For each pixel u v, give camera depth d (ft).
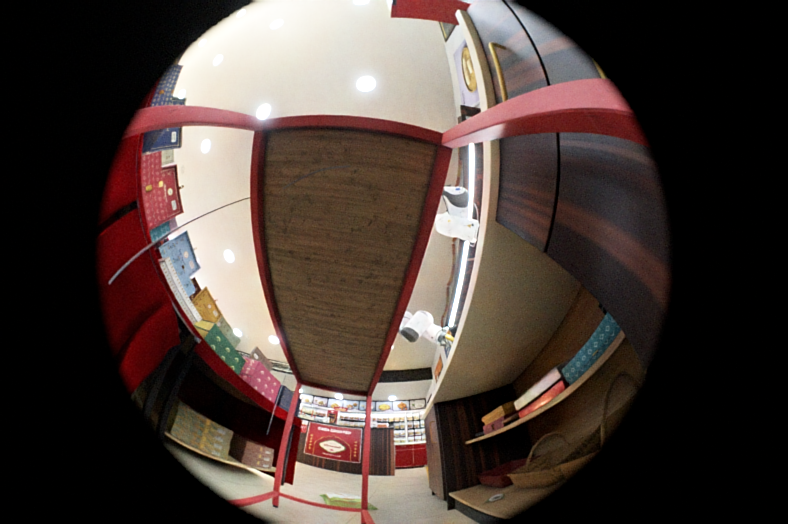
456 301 5.176
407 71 4.112
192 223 6.731
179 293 1.194
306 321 1.793
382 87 4.519
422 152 1.043
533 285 1.435
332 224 1.287
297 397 2.293
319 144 1.009
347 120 0.872
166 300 0.908
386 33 2.974
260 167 1.008
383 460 5.630
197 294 2.807
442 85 4.347
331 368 2.300
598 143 0.186
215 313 3.235
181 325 1.158
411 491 1.937
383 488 2.384
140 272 0.538
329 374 2.414
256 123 0.752
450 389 2.555
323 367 2.301
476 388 2.680
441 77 4.153
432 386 11.541
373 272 1.481
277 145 0.983
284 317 1.784
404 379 11.724
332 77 4.188
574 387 0.505
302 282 1.541
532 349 2.112
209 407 2.235
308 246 1.371
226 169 5.613
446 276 8.294
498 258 1.290
